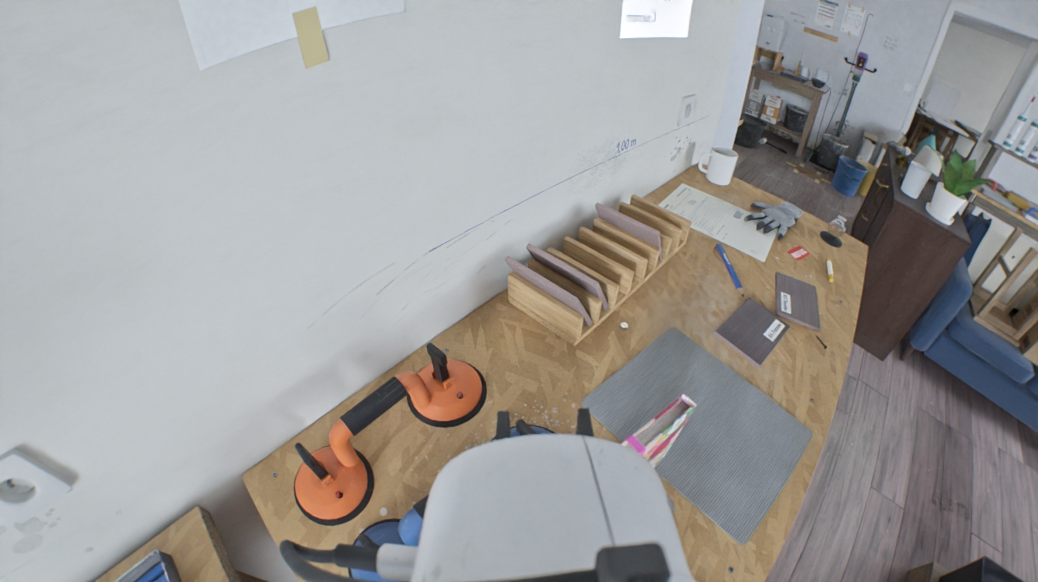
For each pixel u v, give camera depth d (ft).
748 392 1.860
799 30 10.376
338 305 1.558
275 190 1.120
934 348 4.626
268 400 1.474
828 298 2.393
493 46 1.443
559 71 1.793
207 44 0.720
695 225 2.964
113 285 0.803
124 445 0.979
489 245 2.108
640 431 1.198
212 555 1.148
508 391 1.901
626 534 0.274
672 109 2.879
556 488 0.310
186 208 0.908
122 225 0.765
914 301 4.505
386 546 0.322
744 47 3.436
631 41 2.058
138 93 0.649
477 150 1.704
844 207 9.301
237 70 0.828
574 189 2.434
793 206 3.222
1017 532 2.857
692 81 2.903
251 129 0.956
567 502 0.297
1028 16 4.989
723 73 3.321
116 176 0.698
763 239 2.876
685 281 2.483
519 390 1.906
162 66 0.663
